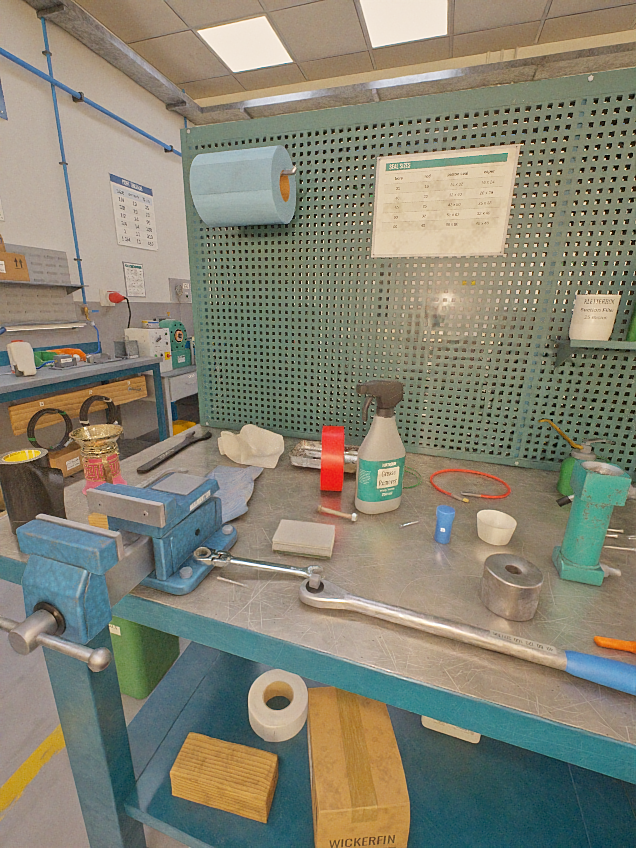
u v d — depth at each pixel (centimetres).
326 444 80.6
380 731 83.9
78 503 79.8
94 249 291.5
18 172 235.3
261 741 95.3
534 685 43.2
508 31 275.8
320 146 96.1
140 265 335.7
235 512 75.1
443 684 43.1
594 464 58.9
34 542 44.3
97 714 73.3
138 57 283.6
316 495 85.1
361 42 290.4
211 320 119.0
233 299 114.8
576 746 39.4
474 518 77.1
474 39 284.7
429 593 56.7
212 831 78.9
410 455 108.9
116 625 121.5
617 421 92.4
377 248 98.1
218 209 92.2
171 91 321.2
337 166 96.2
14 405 203.5
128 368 258.2
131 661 125.2
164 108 343.2
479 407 101.4
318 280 105.4
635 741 37.8
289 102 335.1
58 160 257.9
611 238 83.3
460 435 107.1
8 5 220.6
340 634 49.4
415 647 47.7
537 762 92.1
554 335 91.6
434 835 79.0
